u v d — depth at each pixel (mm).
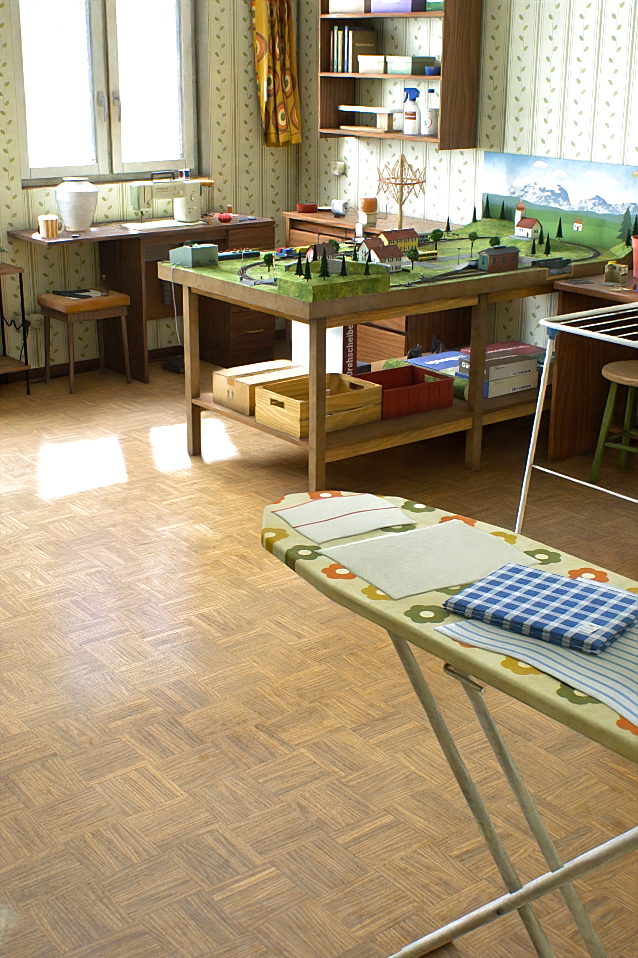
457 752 1938
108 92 6440
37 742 3109
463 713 3260
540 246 5408
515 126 5786
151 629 3715
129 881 2595
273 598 3928
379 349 6175
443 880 2606
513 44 5699
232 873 2623
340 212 6474
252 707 3283
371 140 6592
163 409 5941
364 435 4724
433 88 6157
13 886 2576
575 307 5080
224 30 6629
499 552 1987
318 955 2387
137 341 6367
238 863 2656
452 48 5756
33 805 2852
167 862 2657
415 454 5315
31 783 2937
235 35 6677
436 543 2021
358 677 3442
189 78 6686
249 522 4549
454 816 2823
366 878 2611
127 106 6528
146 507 4689
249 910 2511
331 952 2396
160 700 3314
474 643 1683
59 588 3988
